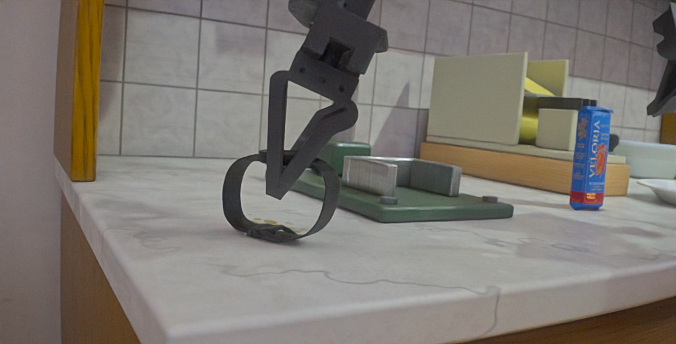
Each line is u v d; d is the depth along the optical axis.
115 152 0.788
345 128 0.322
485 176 0.876
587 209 0.633
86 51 0.526
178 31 0.808
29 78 0.729
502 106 0.856
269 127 0.324
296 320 0.244
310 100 0.928
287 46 0.895
